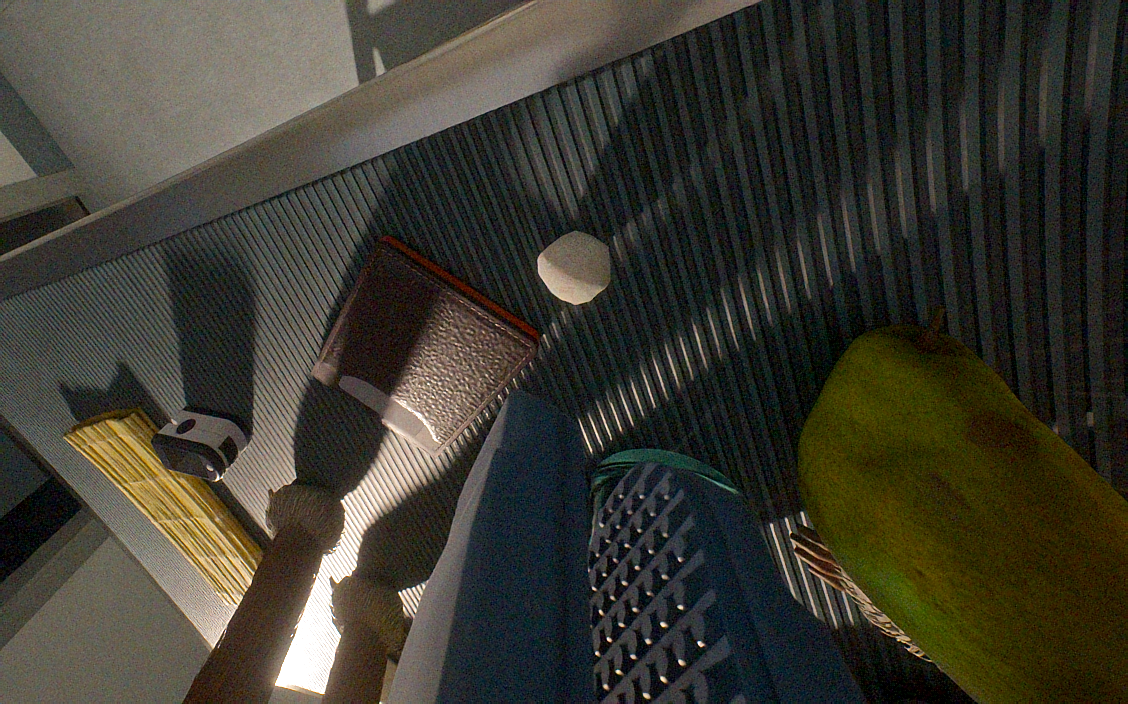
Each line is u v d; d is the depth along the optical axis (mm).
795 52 126
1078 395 143
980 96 120
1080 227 126
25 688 1271
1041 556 105
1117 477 150
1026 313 138
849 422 136
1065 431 149
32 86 1487
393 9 991
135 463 393
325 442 297
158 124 1382
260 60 1162
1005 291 137
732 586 52
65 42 1356
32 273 329
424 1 961
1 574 3225
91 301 313
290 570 269
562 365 202
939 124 124
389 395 237
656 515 66
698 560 55
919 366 130
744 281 158
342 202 203
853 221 140
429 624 52
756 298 160
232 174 223
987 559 108
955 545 111
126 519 482
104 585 1432
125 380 349
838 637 217
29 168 1500
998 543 108
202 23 1171
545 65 152
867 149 131
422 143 176
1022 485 111
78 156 1572
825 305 153
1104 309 132
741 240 153
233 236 237
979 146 124
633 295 175
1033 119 119
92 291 307
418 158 180
